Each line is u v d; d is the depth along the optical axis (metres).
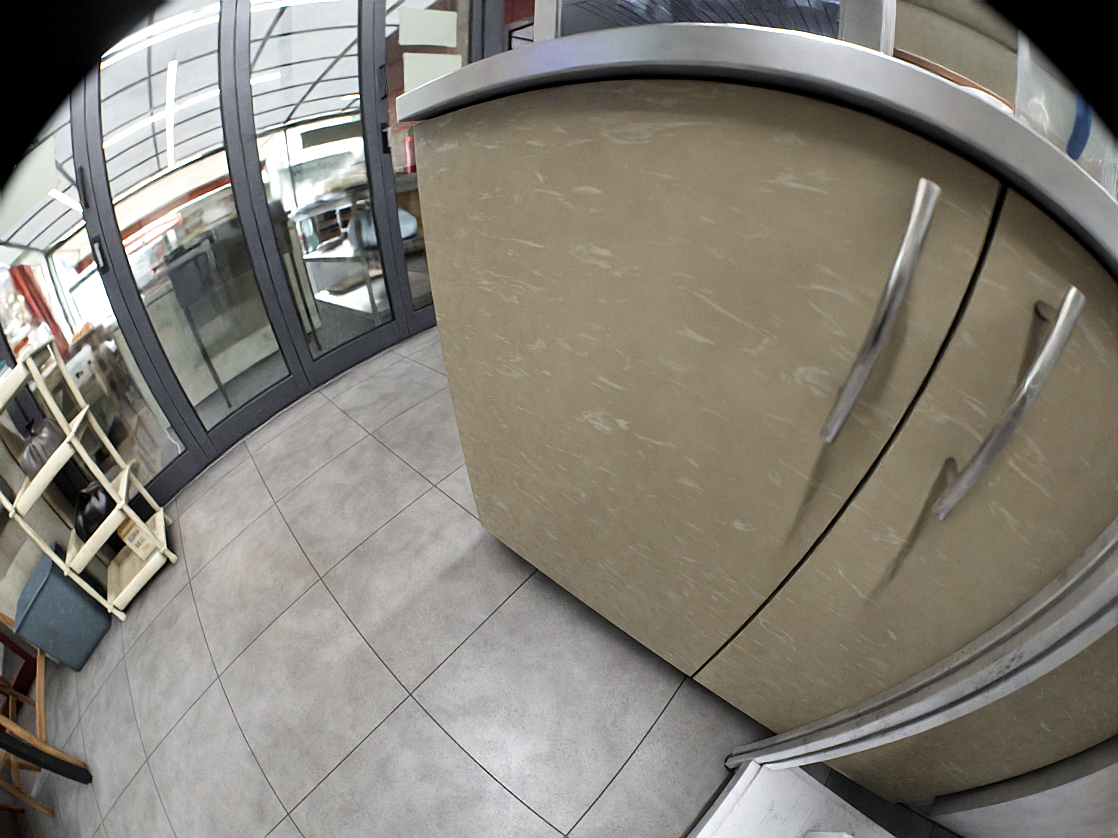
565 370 0.368
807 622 0.357
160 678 0.560
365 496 0.976
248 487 0.993
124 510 0.566
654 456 0.367
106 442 0.536
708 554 0.402
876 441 0.208
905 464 0.200
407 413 1.217
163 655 0.601
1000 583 0.171
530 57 0.127
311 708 0.615
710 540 0.387
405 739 0.608
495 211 0.277
